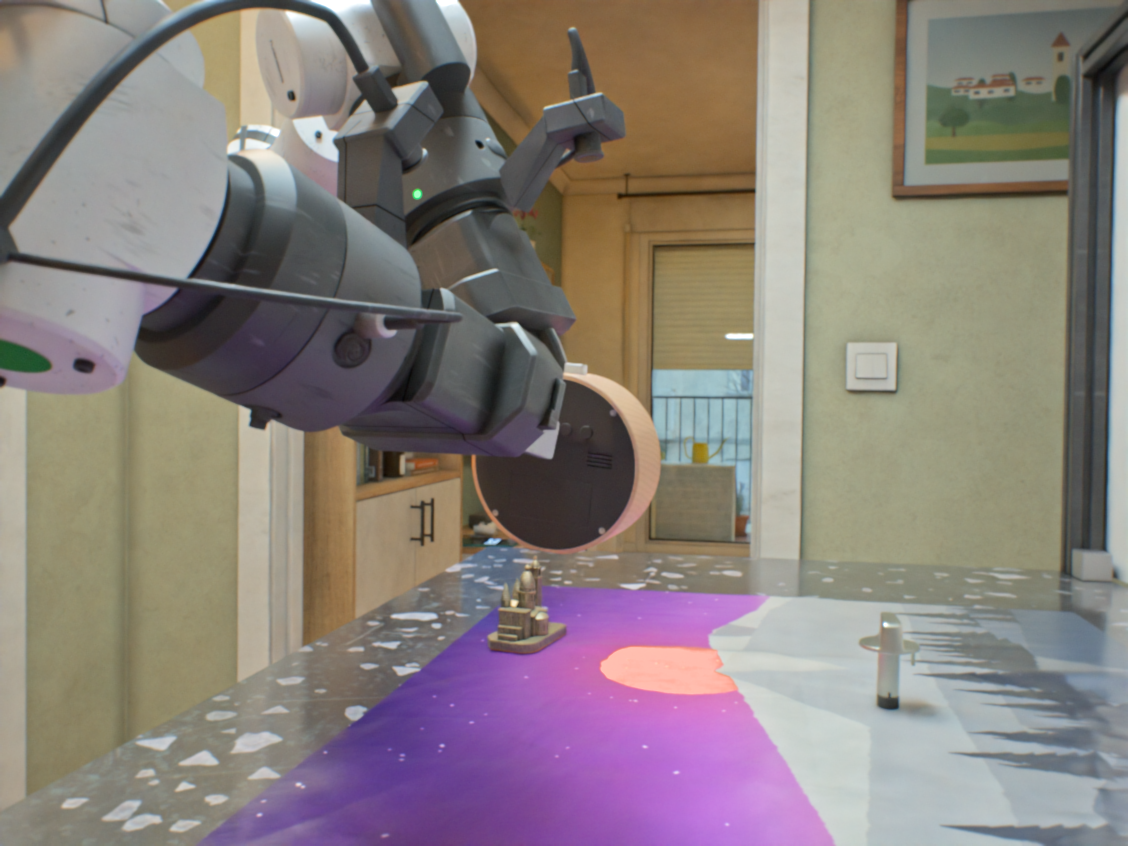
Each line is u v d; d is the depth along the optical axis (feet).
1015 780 1.776
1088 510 4.042
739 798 1.673
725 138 16.976
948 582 3.835
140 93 0.906
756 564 4.221
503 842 1.506
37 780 5.682
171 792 1.690
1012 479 5.284
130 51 0.862
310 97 1.728
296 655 2.615
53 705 5.802
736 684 2.376
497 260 1.655
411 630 2.918
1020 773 1.815
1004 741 1.992
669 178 19.816
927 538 5.382
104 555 6.237
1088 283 4.027
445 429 1.307
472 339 1.263
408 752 1.888
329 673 2.445
